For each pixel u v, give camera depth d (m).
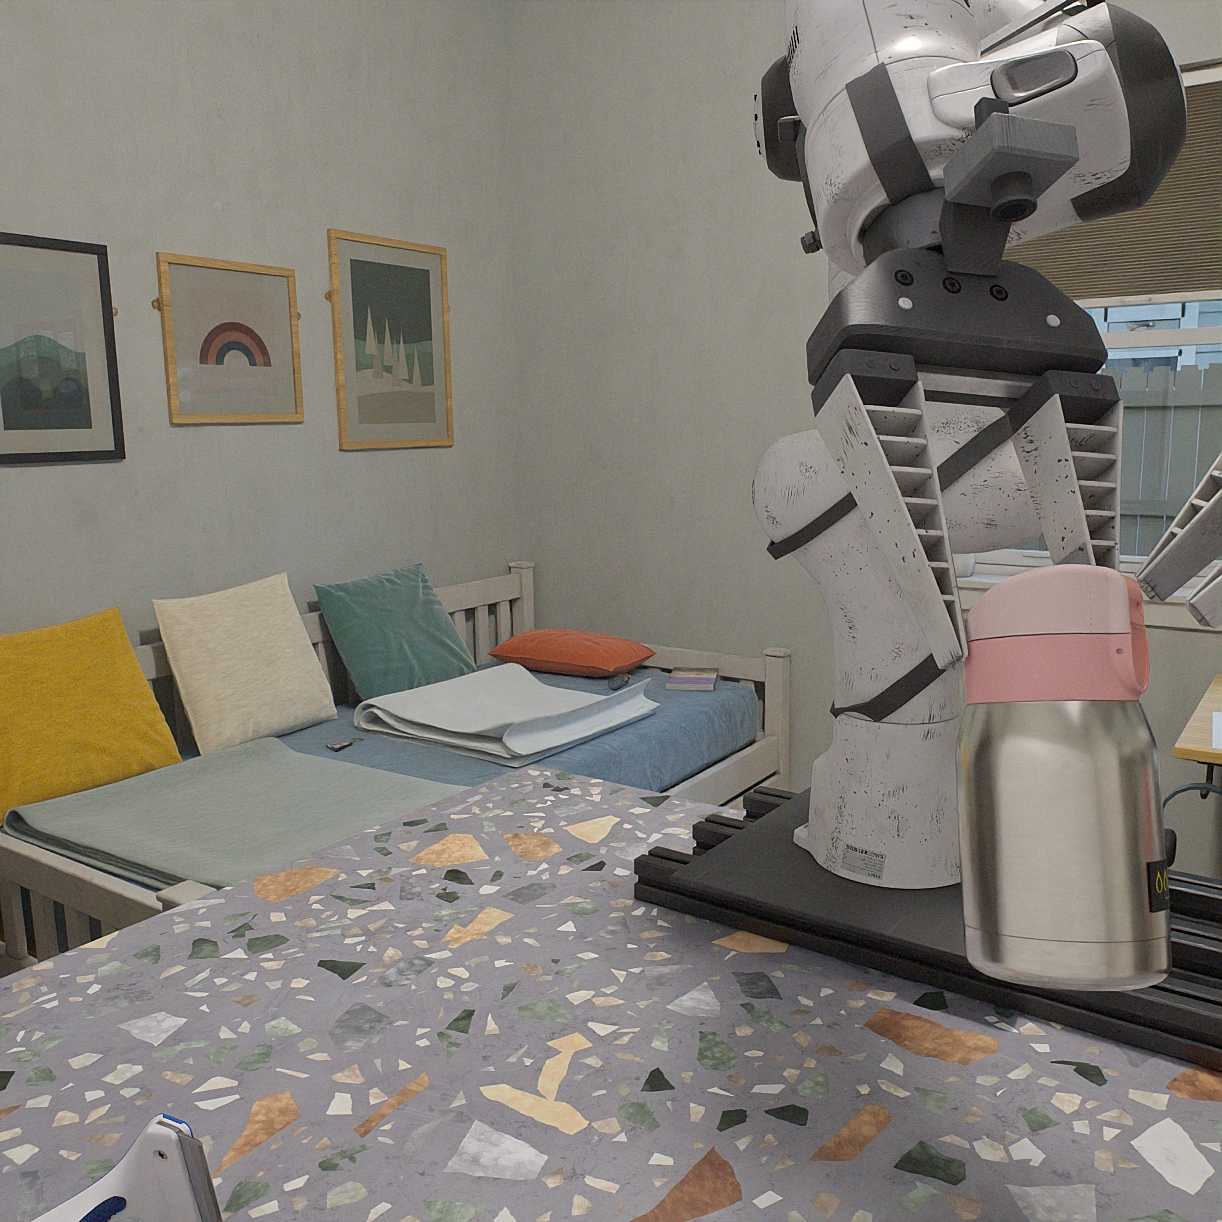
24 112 2.313
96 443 2.495
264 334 2.846
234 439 2.807
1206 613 0.363
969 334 0.428
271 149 2.826
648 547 3.499
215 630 2.609
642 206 3.329
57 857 1.844
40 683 2.250
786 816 1.099
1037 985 0.349
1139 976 0.342
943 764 0.931
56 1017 0.834
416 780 2.316
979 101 0.420
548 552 3.733
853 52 0.482
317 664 2.820
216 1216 0.580
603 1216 0.617
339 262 3.030
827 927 0.904
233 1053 0.782
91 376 2.473
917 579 0.395
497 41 3.491
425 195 3.288
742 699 3.118
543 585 3.767
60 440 2.426
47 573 2.435
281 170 2.857
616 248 3.403
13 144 2.300
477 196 3.474
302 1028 0.813
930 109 0.449
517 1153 0.671
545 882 1.063
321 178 2.965
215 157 2.695
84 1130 0.699
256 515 2.882
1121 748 0.351
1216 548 0.387
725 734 3.034
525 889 1.048
